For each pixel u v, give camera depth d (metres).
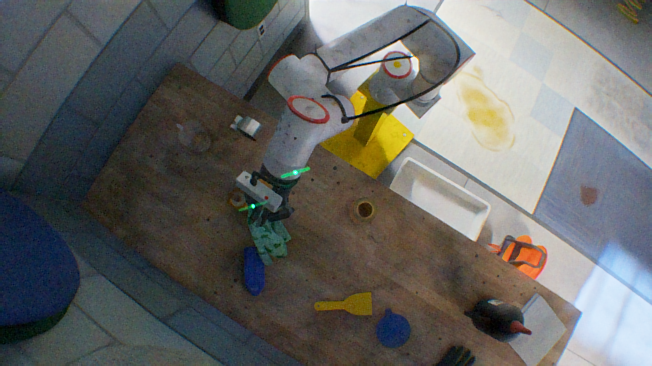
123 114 1.169
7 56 0.642
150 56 1.132
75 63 0.848
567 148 2.136
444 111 2.169
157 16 1.046
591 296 1.980
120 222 1.149
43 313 0.414
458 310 1.111
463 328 1.101
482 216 1.980
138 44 1.041
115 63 0.995
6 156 0.779
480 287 1.124
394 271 1.132
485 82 2.207
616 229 2.047
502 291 1.122
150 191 1.168
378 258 1.139
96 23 0.836
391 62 1.229
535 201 2.079
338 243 1.146
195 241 1.142
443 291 1.122
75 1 0.732
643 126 2.181
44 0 0.651
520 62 2.239
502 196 2.083
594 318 1.955
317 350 1.088
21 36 0.648
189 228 1.149
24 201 0.855
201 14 1.247
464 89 2.196
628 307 1.963
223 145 1.197
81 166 1.099
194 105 1.220
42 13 0.666
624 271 1.998
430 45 0.808
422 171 2.055
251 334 1.091
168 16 1.090
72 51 0.815
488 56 2.241
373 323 1.104
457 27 2.274
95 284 0.740
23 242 0.528
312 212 1.162
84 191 1.181
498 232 2.049
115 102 1.099
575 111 2.182
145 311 0.786
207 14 1.281
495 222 2.059
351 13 2.282
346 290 1.121
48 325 0.443
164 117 1.212
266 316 1.105
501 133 2.149
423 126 2.150
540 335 1.083
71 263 0.593
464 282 1.127
